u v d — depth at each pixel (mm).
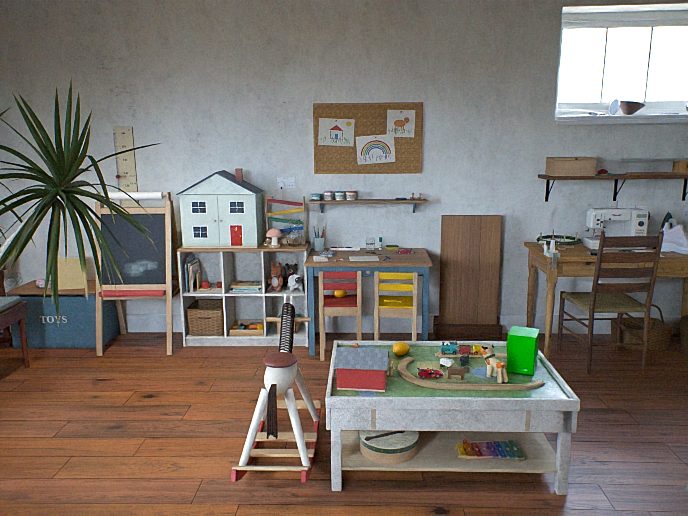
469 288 4639
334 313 4179
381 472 2842
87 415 3455
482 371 2911
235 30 4411
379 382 2681
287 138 4561
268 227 4618
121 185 4662
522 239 4667
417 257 4335
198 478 2808
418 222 4664
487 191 4598
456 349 3097
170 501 2636
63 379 3969
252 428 2730
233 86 4494
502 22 4343
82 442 3153
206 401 3615
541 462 2710
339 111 4496
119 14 4414
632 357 4278
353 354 2720
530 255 4579
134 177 4646
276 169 4613
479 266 4602
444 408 2572
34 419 3417
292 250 4374
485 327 4644
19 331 4528
